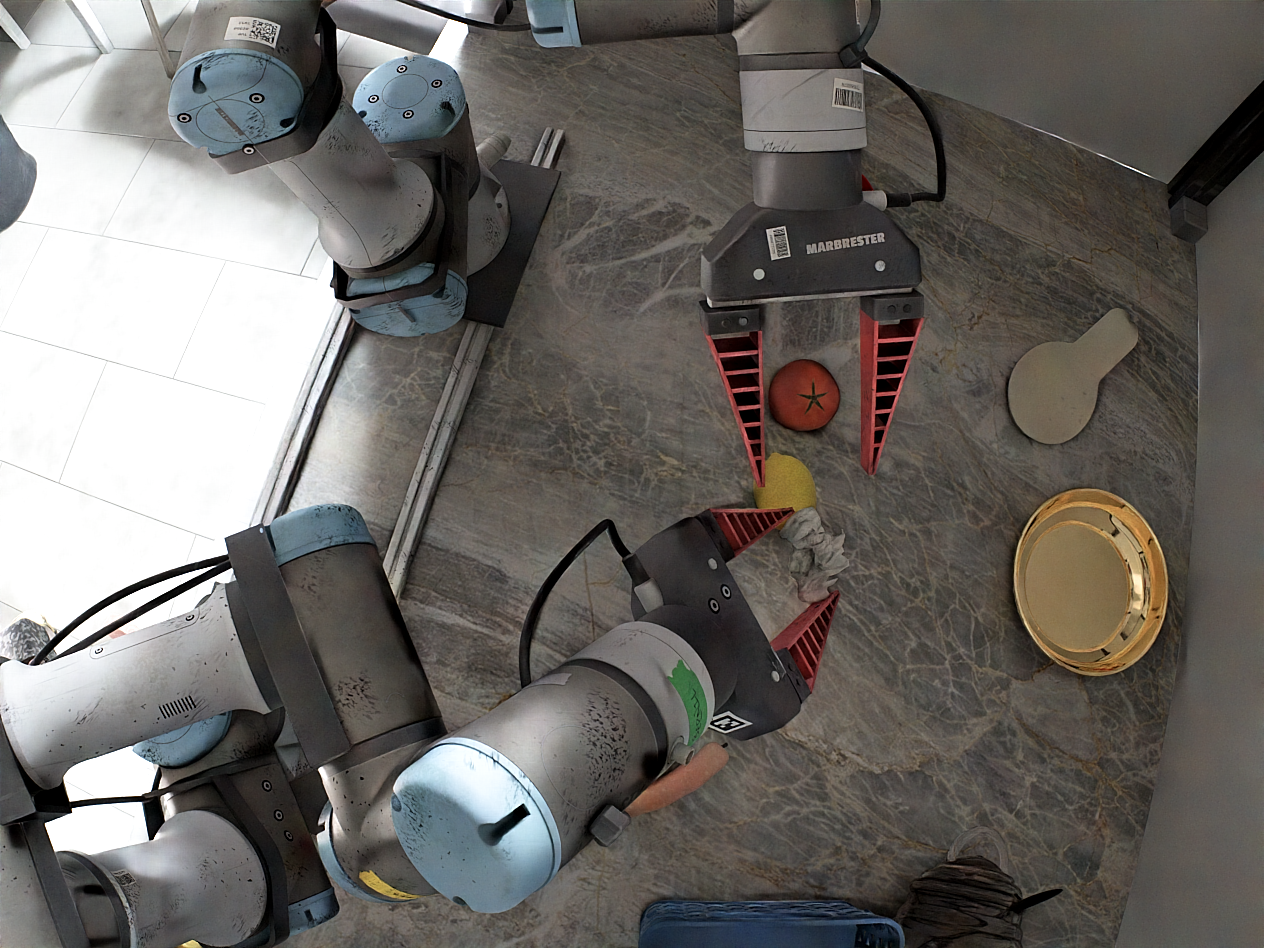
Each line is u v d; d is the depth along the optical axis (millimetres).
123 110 1960
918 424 810
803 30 370
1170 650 754
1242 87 712
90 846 1499
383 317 641
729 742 736
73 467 1705
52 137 1946
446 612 762
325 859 371
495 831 277
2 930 280
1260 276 723
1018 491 795
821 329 834
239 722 540
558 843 285
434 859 291
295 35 409
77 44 2038
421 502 766
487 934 691
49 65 2020
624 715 330
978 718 740
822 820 718
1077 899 694
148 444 1719
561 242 856
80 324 1794
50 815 330
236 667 352
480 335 807
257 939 484
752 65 393
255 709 369
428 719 378
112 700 336
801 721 741
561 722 313
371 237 567
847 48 372
